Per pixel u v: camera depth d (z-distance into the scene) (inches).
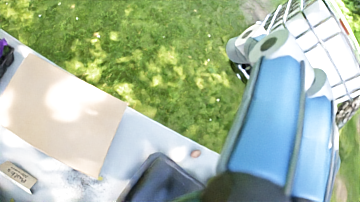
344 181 115.74
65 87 16.14
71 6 52.03
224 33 82.03
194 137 58.55
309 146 2.85
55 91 15.56
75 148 15.07
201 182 24.60
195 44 71.01
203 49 72.11
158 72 59.74
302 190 2.34
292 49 2.86
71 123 15.54
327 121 3.07
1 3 38.76
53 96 15.35
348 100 80.44
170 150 24.09
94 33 53.46
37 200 14.85
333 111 3.23
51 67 15.90
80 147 15.31
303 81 2.59
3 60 15.28
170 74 61.55
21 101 13.61
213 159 26.56
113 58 54.12
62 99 15.71
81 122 16.01
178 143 24.89
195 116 61.02
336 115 91.39
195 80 65.46
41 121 14.19
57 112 15.16
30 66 14.80
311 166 2.56
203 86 66.27
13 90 13.39
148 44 61.27
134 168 21.33
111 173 19.93
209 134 61.40
